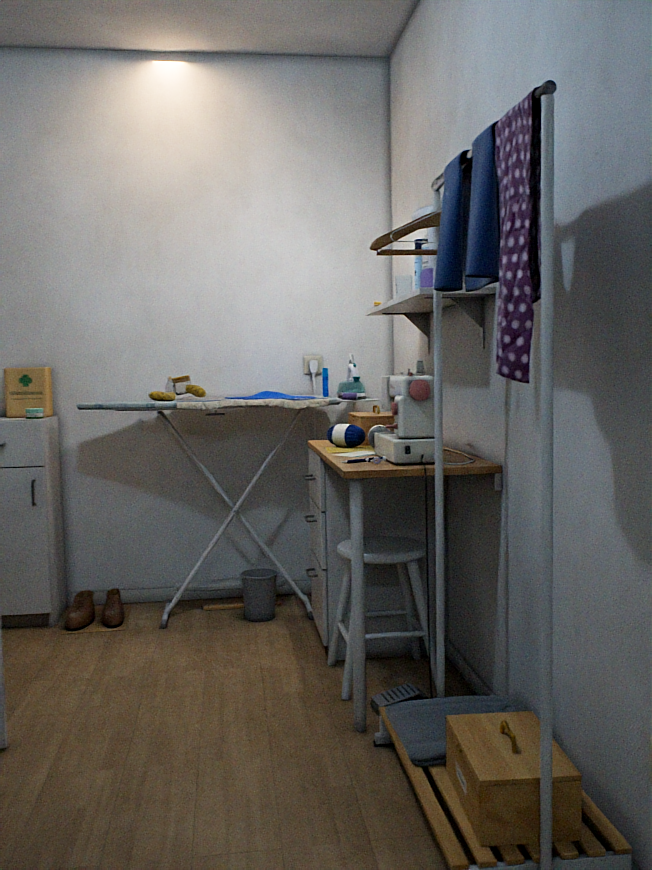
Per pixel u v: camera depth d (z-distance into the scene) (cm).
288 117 361.1
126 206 355.3
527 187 147.9
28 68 345.8
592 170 169.1
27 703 257.7
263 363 368.3
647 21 145.9
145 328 360.4
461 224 190.5
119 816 191.0
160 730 236.4
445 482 290.4
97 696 262.3
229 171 359.7
